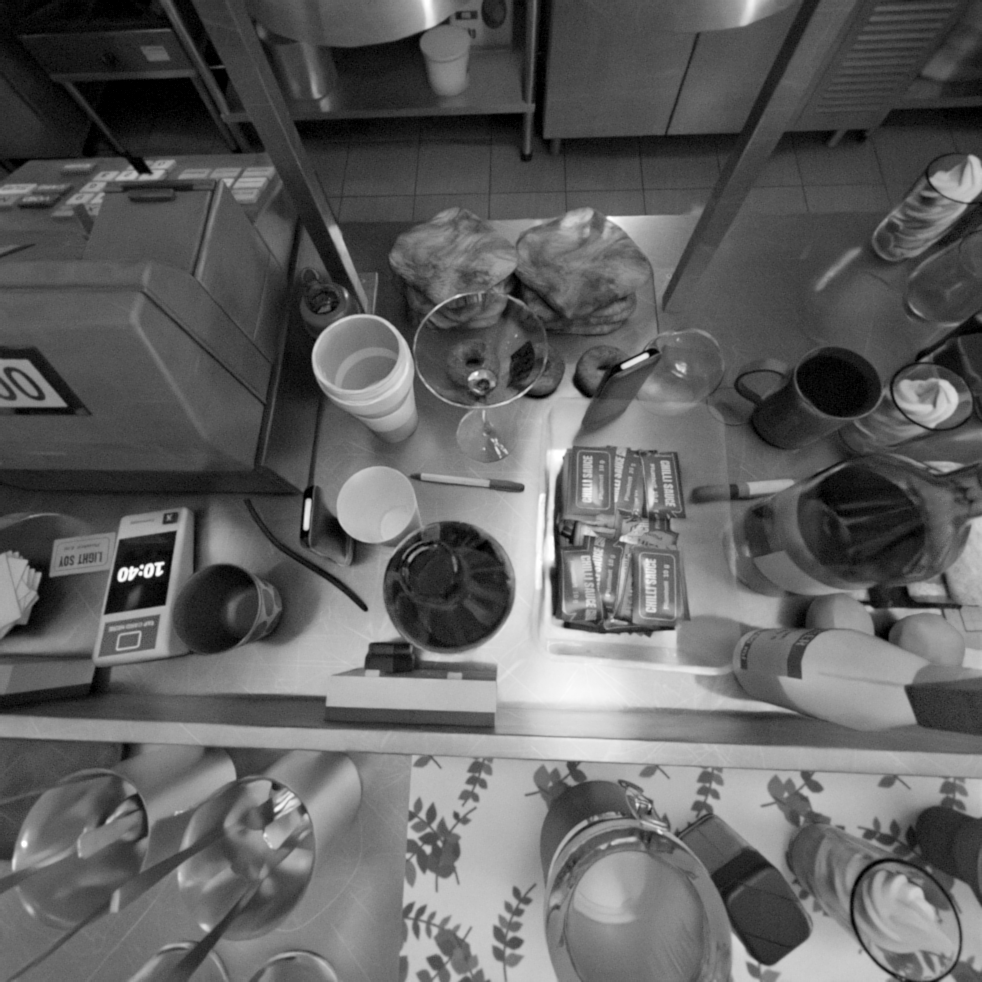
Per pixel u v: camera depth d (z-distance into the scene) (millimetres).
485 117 1871
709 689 460
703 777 436
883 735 380
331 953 414
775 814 425
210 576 461
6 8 1503
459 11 1570
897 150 1719
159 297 316
